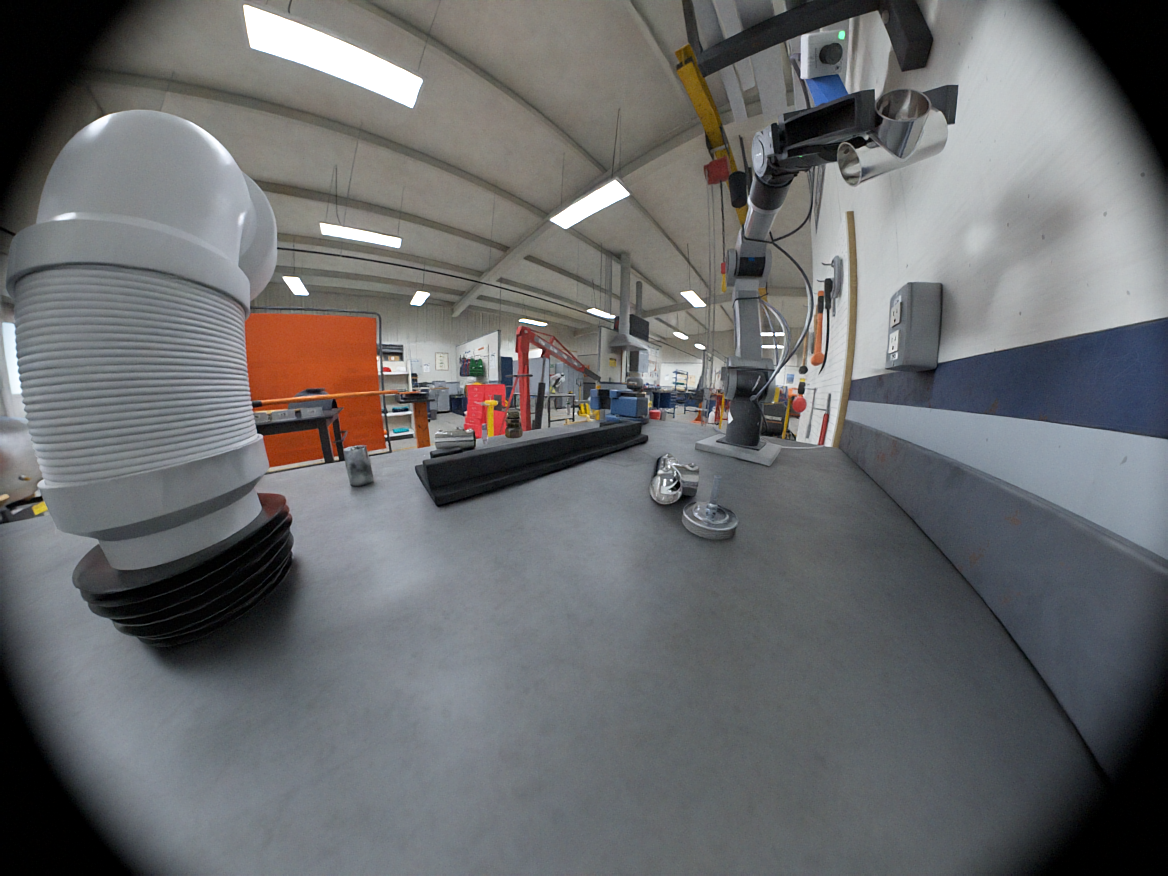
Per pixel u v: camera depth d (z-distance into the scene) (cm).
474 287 630.8
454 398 770.3
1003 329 8.1
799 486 27.8
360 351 189.8
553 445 35.2
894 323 21.7
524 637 10.1
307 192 201.4
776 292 610.8
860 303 44.5
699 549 17.0
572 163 272.4
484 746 5.4
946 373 15.8
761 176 23.3
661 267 597.6
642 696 7.4
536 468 31.0
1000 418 8.8
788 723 5.4
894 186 20.3
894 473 22.1
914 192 16.1
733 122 159.4
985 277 9.0
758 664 8.1
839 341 57.8
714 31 15.5
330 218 265.1
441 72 122.2
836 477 30.3
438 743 5.1
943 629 6.2
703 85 85.5
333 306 497.0
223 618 5.7
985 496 8.2
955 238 11.5
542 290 750.4
